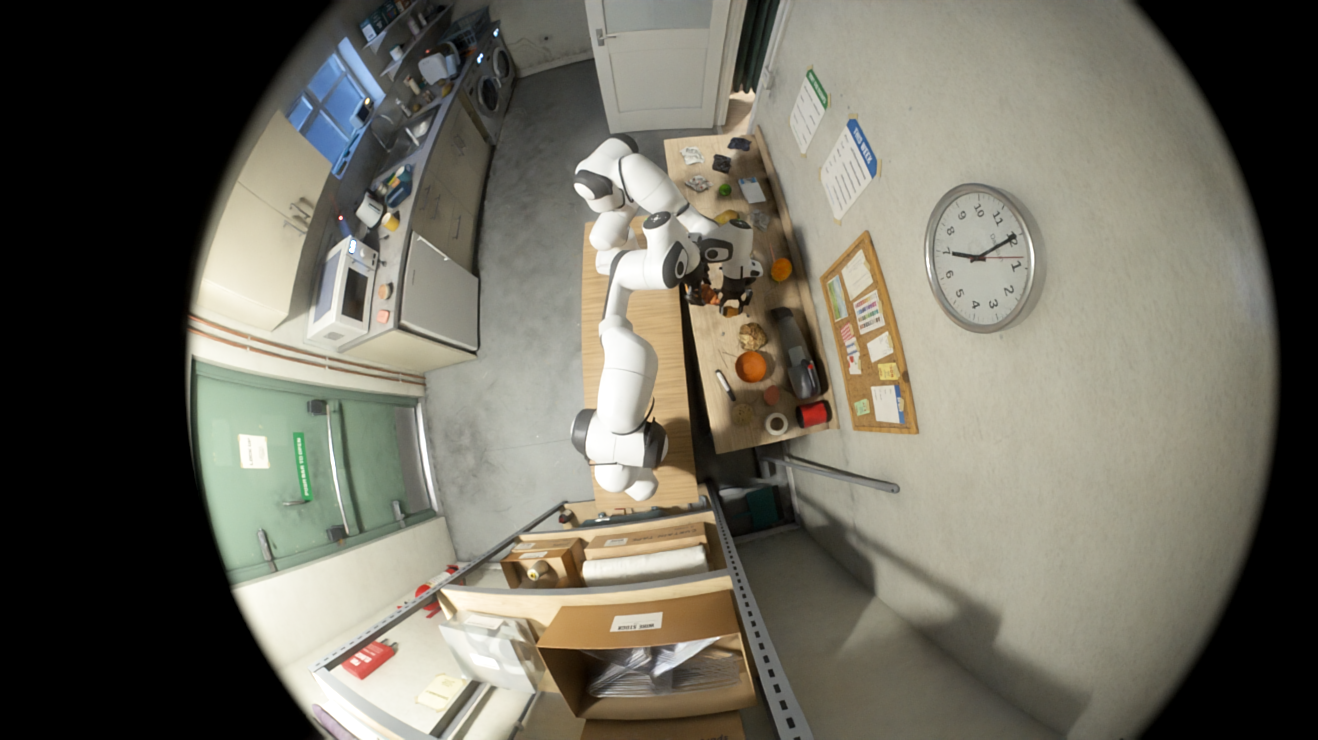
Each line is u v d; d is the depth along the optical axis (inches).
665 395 53.81
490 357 77.37
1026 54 7.96
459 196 65.79
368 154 37.69
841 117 30.42
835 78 28.26
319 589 16.18
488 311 78.67
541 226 83.61
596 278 54.64
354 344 39.56
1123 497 8.93
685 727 18.79
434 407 72.81
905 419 32.15
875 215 30.77
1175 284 5.12
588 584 38.83
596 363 52.94
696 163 55.21
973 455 23.04
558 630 22.14
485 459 73.78
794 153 44.91
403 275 45.29
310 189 17.74
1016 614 15.98
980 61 11.57
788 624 40.14
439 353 63.58
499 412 76.06
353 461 41.79
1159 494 6.25
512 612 25.76
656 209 31.96
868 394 39.17
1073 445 13.28
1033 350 16.22
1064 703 6.67
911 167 23.34
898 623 33.23
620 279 28.55
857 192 32.51
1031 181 12.84
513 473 74.62
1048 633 11.99
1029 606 14.85
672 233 27.68
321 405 32.95
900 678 23.22
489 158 83.72
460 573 29.58
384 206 42.62
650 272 27.55
